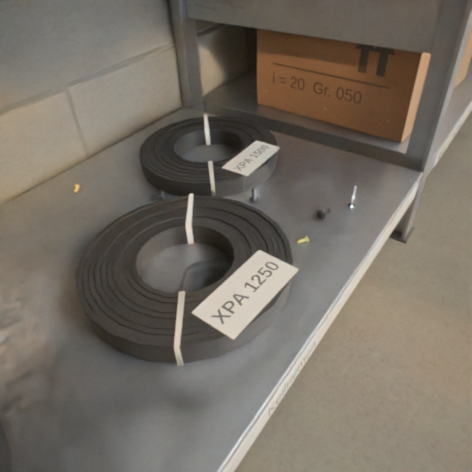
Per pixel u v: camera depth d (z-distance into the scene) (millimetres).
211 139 715
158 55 778
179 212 529
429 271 665
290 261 453
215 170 603
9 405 368
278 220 554
